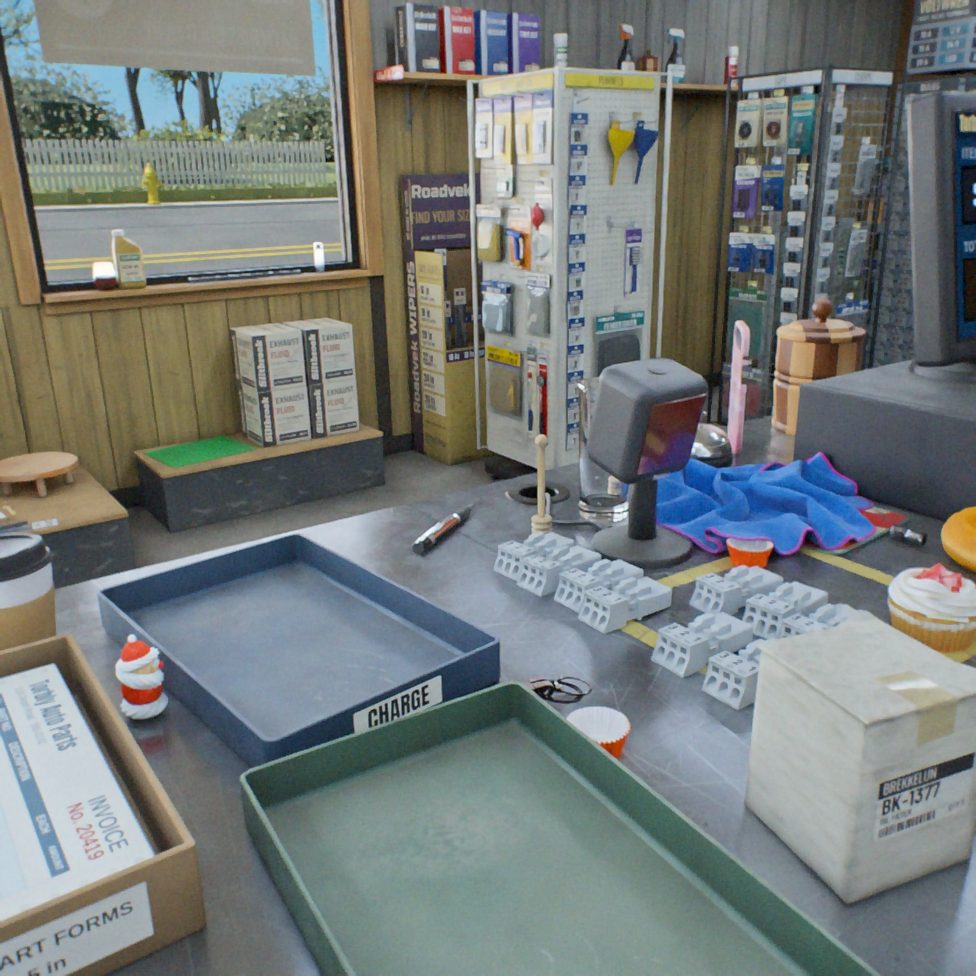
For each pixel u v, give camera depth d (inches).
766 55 217.64
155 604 31.31
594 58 190.15
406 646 28.41
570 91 135.33
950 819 18.94
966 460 36.60
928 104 36.42
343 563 32.21
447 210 177.66
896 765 17.79
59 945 16.54
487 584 32.91
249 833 20.77
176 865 17.50
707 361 232.55
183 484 145.98
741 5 209.37
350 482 163.22
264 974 17.16
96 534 126.19
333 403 161.24
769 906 17.19
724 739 23.78
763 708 20.10
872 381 42.43
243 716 24.94
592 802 21.28
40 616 26.10
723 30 208.14
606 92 139.07
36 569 25.63
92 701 23.98
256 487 153.20
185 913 17.88
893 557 34.51
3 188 135.93
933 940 17.65
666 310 219.91
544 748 23.24
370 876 19.21
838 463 41.39
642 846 19.89
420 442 184.58
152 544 142.40
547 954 17.24
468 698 23.44
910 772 18.02
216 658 27.96
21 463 136.47
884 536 36.46
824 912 18.31
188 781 22.60
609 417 33.10
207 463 148.30
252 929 18.17
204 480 147.78
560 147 136.73
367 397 179.43
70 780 20.39
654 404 31.83
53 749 21.51
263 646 28.60
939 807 18.65
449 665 25.06
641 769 22.66
